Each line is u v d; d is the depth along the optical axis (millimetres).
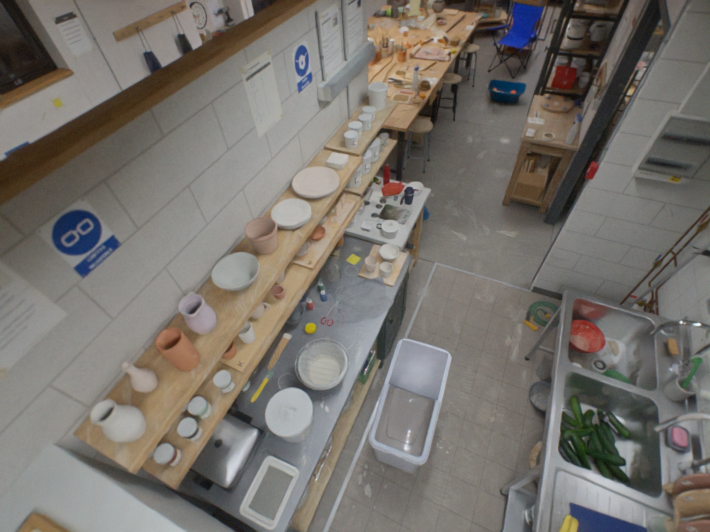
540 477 1694
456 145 4932
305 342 2182
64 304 1075
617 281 2904
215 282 1503
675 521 1310
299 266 2035
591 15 3347
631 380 2151
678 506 1281
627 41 2656
